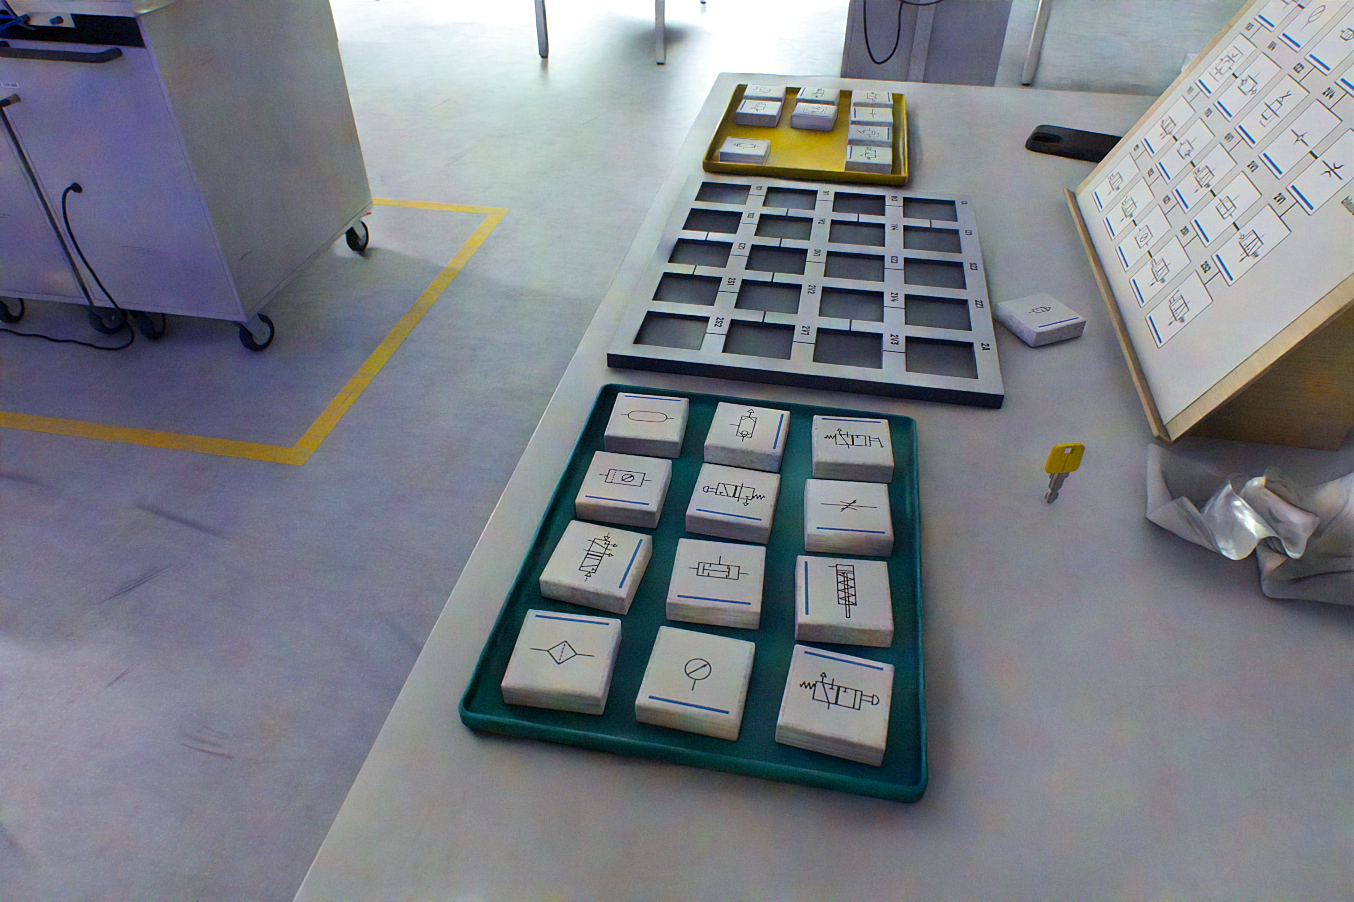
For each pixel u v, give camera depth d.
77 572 1.593
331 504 1.735
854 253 0.868
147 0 1.620
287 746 1.321
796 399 0.700
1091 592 0.543
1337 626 0.523
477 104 3.600
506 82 3.827
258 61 1.950
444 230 2.689
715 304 0.788
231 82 1.873
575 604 0.531
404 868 0.410
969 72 2.495
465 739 0.463
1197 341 0.667
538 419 1.951
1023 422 0.678
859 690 0.463
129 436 1.899
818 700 0.458
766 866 0.411
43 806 1.246
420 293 2.387
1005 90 1.308
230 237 1.929
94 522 1.693
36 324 2.257
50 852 1.195
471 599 0.538
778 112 1.180
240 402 1.997
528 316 2.295
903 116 1.190
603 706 0.468
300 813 1.239
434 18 4.678
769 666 0.496
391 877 0.407
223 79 1.848
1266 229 0.658
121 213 1.896
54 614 1.517
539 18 3.999
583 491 0.583
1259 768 0.451
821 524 0.560
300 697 1.388
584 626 0.495
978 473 0.631
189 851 1.197
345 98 2.304
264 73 1.974
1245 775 0.448
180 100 1.736
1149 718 0.474
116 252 1.964
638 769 0.450
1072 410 0.690
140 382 2.057
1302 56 0.723
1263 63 0.770
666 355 0.723
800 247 0.876
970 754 0.457
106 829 1.220
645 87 3.779
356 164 2.394
